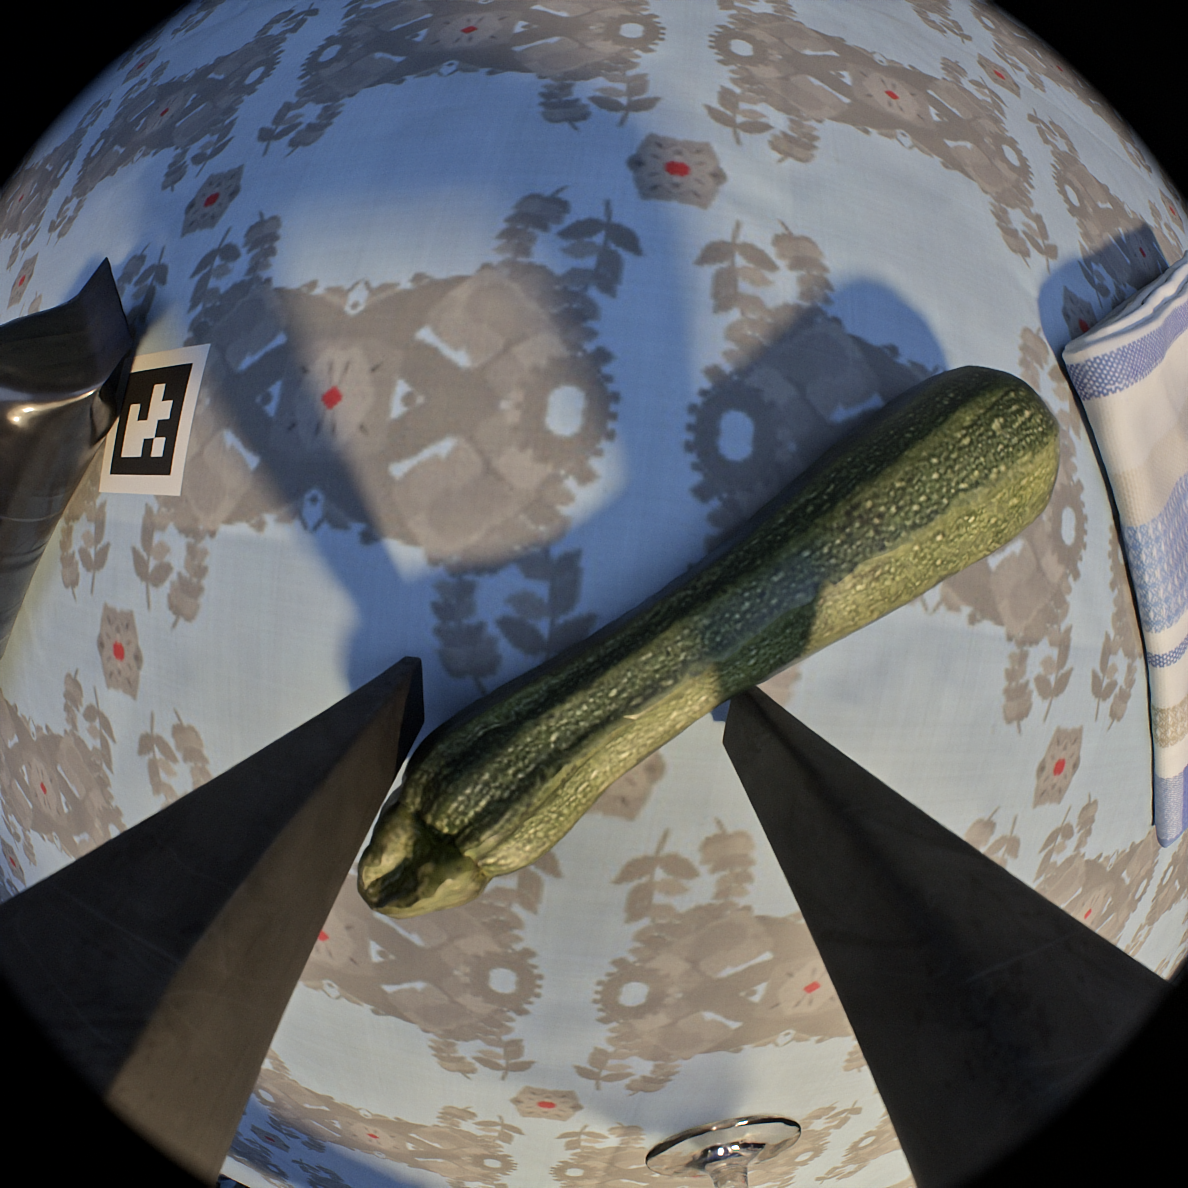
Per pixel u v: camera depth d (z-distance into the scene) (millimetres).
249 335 99
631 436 100
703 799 104
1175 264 74
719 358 99
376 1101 112
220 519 101
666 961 106
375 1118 113
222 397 100
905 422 71
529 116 95
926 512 65
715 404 99
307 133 95
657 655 77
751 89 93
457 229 97
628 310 98
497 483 101
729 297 98
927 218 95
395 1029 109
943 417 66
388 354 99
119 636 103
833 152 95
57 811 108
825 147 95
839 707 102
